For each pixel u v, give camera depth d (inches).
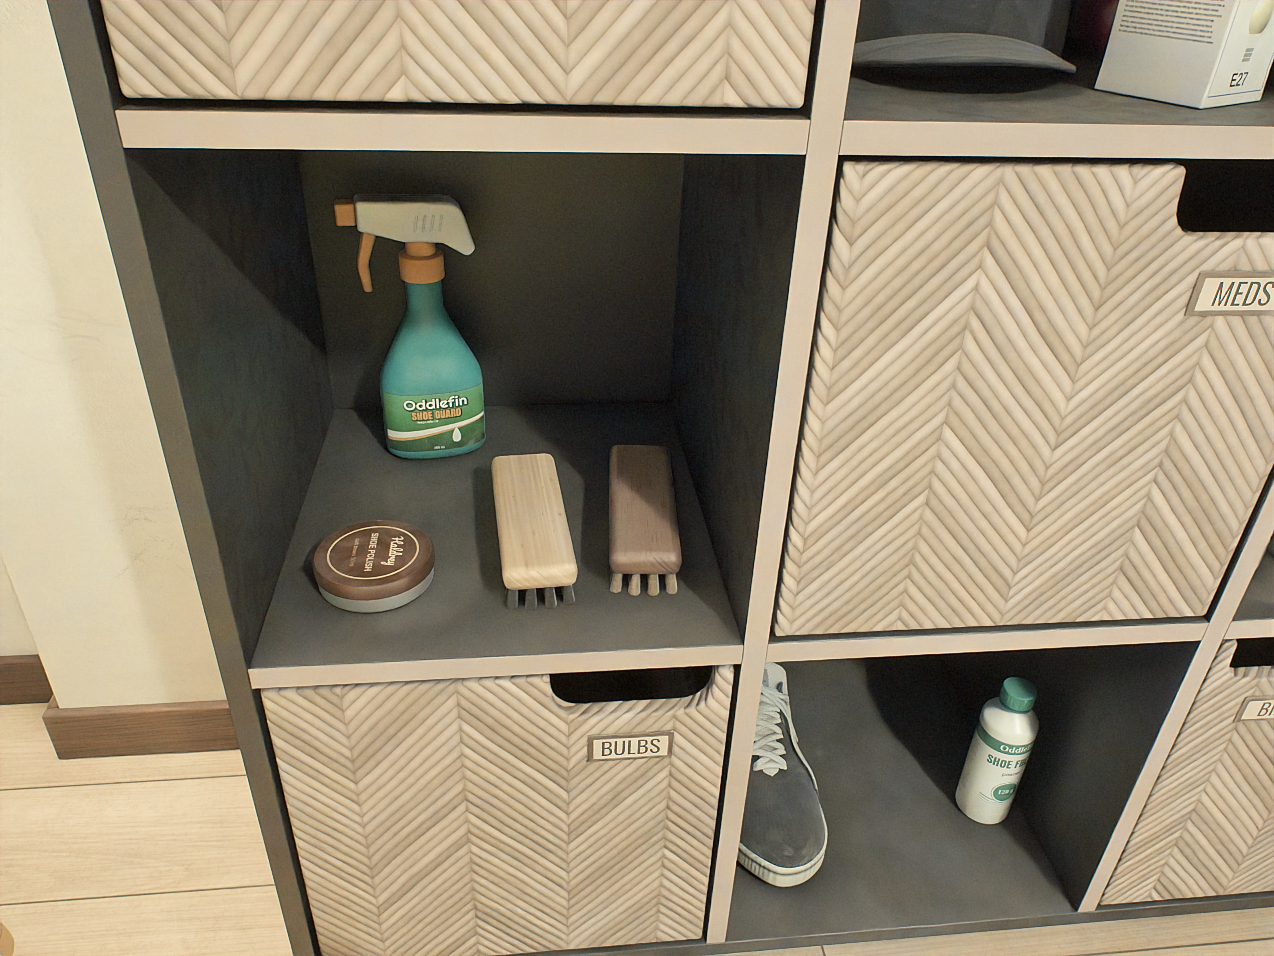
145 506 31.97
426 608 24.43
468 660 22.93
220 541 20.63
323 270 30.87
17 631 37.85
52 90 25.15
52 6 14.90
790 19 16.25
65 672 35.25
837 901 31.62
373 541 25.33
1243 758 28.30
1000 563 23.22
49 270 27.57
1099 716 30.03
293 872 26.20
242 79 15.81
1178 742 27.60
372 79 16.02
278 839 25.44
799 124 17.15
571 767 25.34
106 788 35.82
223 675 22.29
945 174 17.97
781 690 35.23
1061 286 19.47
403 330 28.90
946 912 31.41
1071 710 31.58
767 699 34.79
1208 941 32.05
